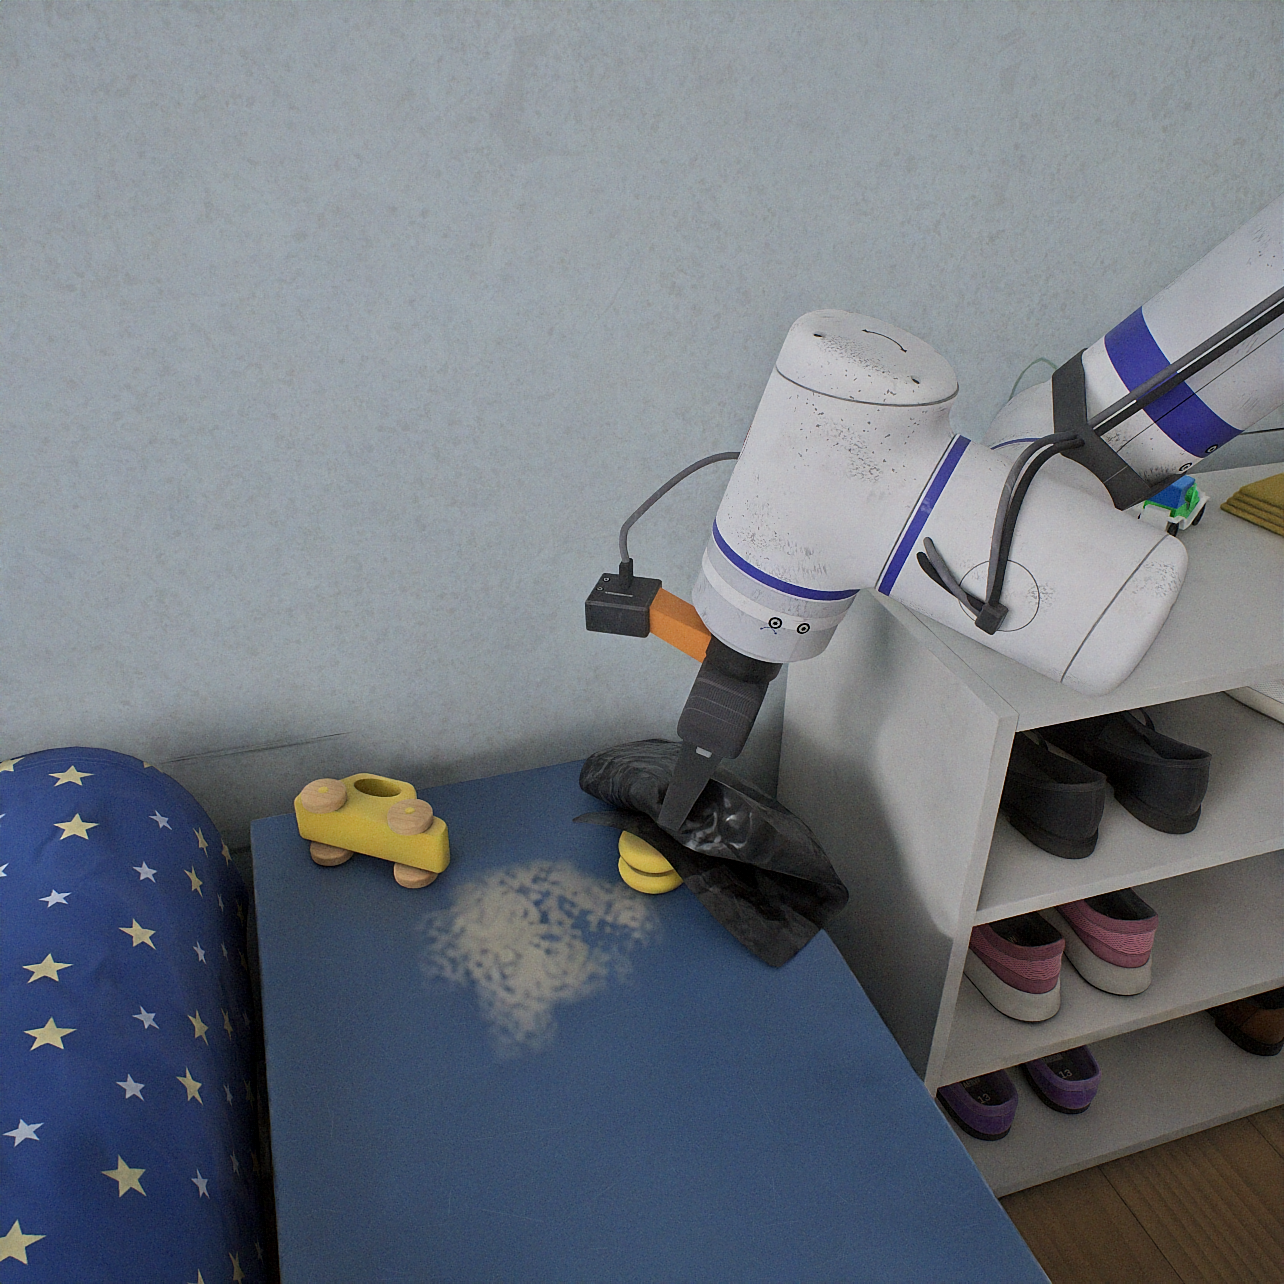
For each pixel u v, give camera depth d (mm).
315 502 918
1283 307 591
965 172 956
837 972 810
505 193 849
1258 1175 1194
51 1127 599
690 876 848
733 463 1022
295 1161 678
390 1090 721
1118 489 676
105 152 757
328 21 760
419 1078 729
